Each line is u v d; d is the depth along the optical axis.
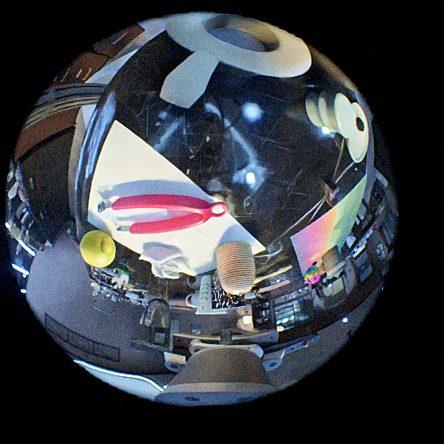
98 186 0.123
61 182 0.764
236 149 0.098
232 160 0.106
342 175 0.093
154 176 0.118
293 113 0.066
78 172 0.106
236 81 0.056
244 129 0.085
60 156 0.538
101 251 0.153
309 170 0.102
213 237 0.185
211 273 0.299
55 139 0.341
